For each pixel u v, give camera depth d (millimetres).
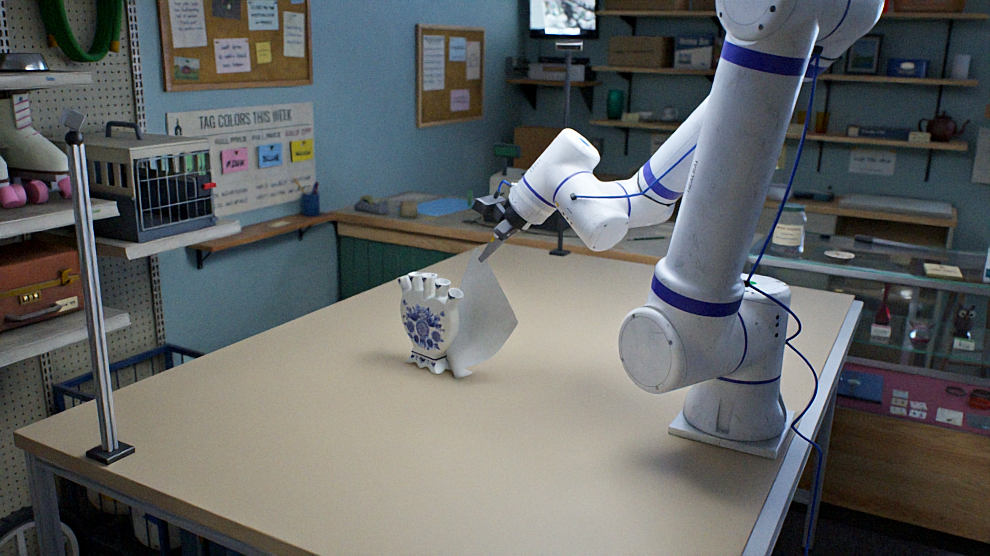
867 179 4333
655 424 1646
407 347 2035
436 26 4162
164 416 1633
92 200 2146
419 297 1879
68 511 2345
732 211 1306
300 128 3396
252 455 1488
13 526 2179
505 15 4824
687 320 1386
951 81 3789
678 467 1478
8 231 1887
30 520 2240
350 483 1401
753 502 1367
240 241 3001
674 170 1584
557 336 2135
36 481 1572
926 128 4004
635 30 4740
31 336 2023
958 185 4135
